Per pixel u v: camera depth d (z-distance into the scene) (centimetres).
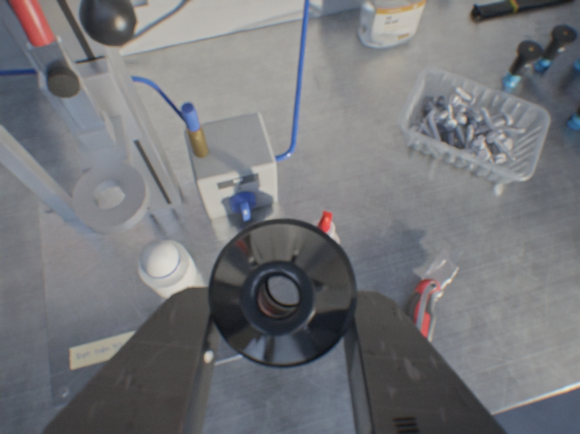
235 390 52.3
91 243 58.2
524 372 53.0
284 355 12.7
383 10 65.6
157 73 70.9
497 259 58.7
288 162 64.5
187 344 13.3
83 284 56.1
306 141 65.9
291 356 12.8
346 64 71.7
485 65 71.7
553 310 56.0
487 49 73.0
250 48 73.0
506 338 54.6
